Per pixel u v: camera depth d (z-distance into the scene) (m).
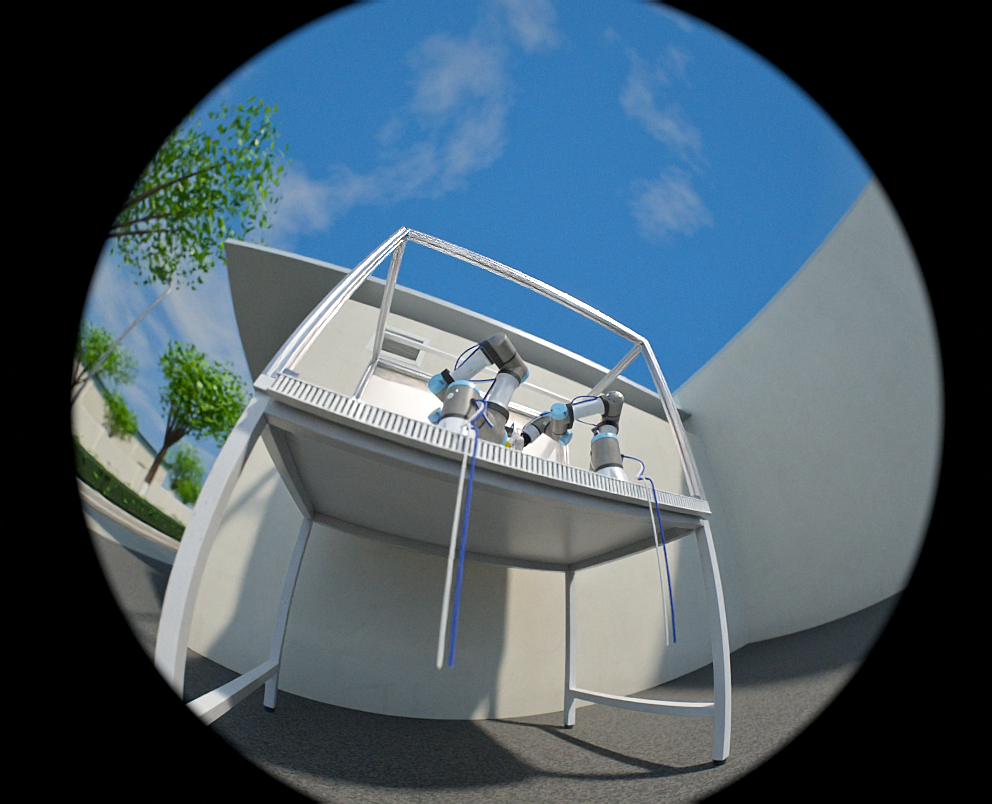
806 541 1.758
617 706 0.722
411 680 0.984
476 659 1.168
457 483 0.585
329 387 1.720
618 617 1.600
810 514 1.821
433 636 1.168
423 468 0.545
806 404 2.171
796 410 2.281
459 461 0.581
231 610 0.778
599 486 0.651
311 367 1.734
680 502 0.754
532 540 1.028
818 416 2.004
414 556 1.384
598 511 0.677
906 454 0.972
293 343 0.549
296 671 0.774
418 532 1.048
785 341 2.540
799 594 1.585
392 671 0.978
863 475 1.382
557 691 1.173
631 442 2.746
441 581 1.362
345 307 2.181
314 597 1.035
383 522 0.996
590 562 1.256
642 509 0.726
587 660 1.348
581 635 1.443
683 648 1.587
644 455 2.721
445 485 0.690
